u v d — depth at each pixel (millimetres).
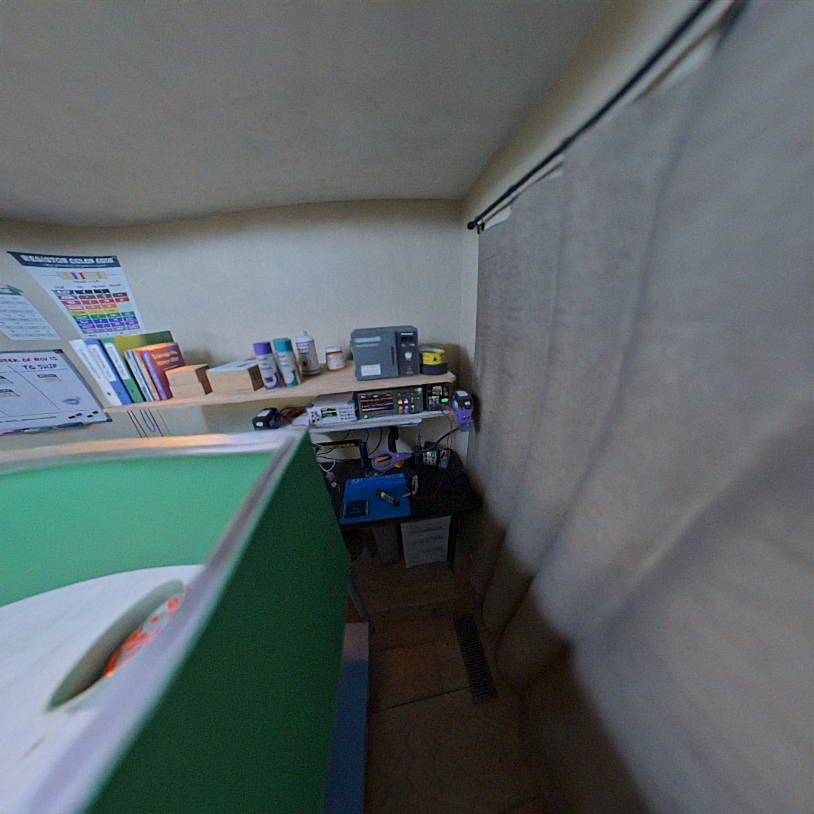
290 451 448
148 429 1267
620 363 378
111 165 568
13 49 389
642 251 304
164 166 583
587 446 462
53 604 622
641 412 290
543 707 565
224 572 213
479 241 863
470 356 1204
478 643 951
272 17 322
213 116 456
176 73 382
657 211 245
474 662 884
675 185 217
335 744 629
